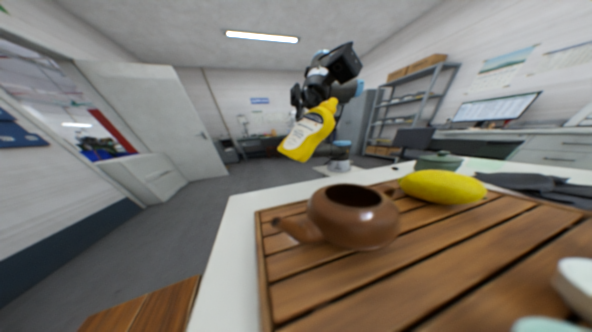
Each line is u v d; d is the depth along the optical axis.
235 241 0.206
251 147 3.824
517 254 0.121
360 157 2.933
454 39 1.589
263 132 3.688
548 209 0.172
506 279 0.104
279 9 1.512
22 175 0.789
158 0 1.306
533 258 0.117
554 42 1.118
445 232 0.150
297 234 0.111
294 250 0.144
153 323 0.281
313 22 1.738
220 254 0.186
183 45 1.960
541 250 0.123
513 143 0.338
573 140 0.885
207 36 1.825
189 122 1.813
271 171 2.448
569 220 0.153
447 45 1.652
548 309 0.086
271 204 0.303
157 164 1.666
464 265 0.116
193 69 2.597
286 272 0.122
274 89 3.195
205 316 0.123
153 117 1.650
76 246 0.906
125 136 1.700
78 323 0.549
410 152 1.563
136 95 1.501
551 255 0.118
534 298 0.092
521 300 0.091
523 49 1.241
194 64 2.486
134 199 1.378
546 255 0.118
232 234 0.221
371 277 0.113
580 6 1.005
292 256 0.137
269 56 2.431
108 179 1.206
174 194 1.777
